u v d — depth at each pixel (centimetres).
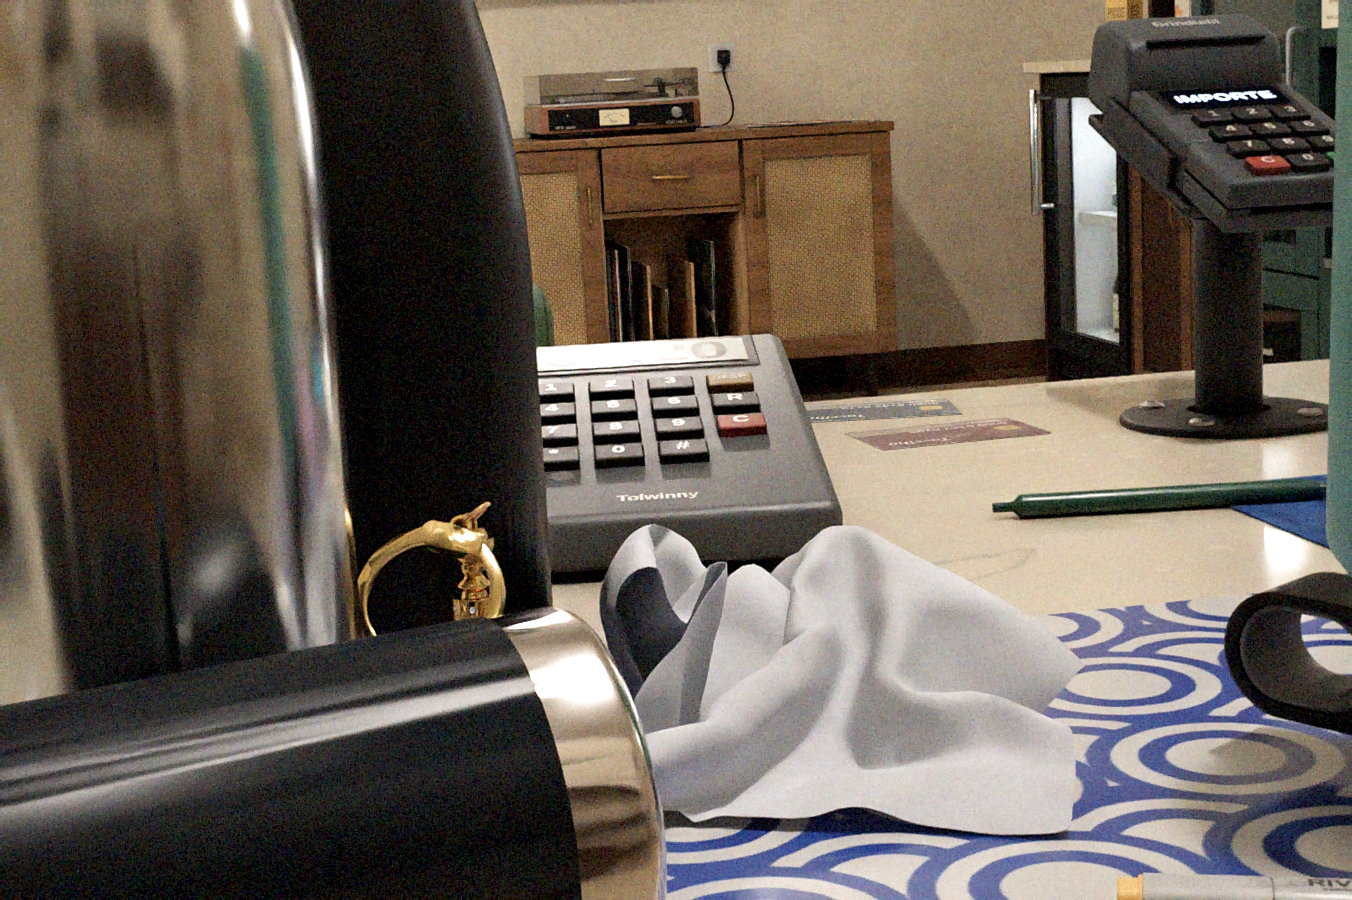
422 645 38.9
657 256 631.1
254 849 35.3
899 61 639.7
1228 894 42.0
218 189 41.5
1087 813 50.4
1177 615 67.5
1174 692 59.5
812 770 53.8
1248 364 102.3
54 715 36.4
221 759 35.9
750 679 53.0
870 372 609.2
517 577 55.2
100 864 34.5
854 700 55.1
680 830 50.7
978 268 654.7
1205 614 67.5
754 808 51.2
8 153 40.7
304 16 52.7
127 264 40.9
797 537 77.6
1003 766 51.2
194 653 42.4
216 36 41.4
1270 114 99.0
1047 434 103.0
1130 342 550.0
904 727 53.2
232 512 42.4
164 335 41.3
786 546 77.6
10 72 40.5
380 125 52.2
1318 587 52.7
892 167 644.3
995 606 56.0
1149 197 528.7
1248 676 53.3
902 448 101.3
